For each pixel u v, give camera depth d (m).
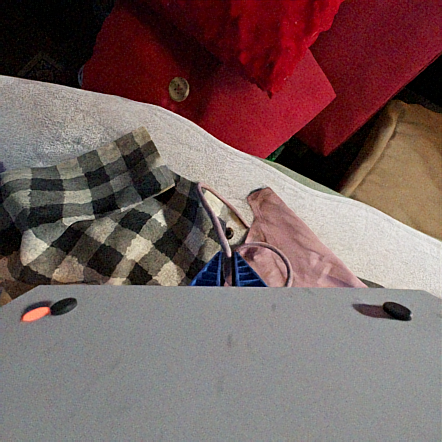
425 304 0.061
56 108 0.249
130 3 0.351
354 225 0.258
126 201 0.214
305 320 0.054
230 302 0.061
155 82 0.377
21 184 0.206
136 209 0.224
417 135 0.436
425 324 0.053
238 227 0.248
